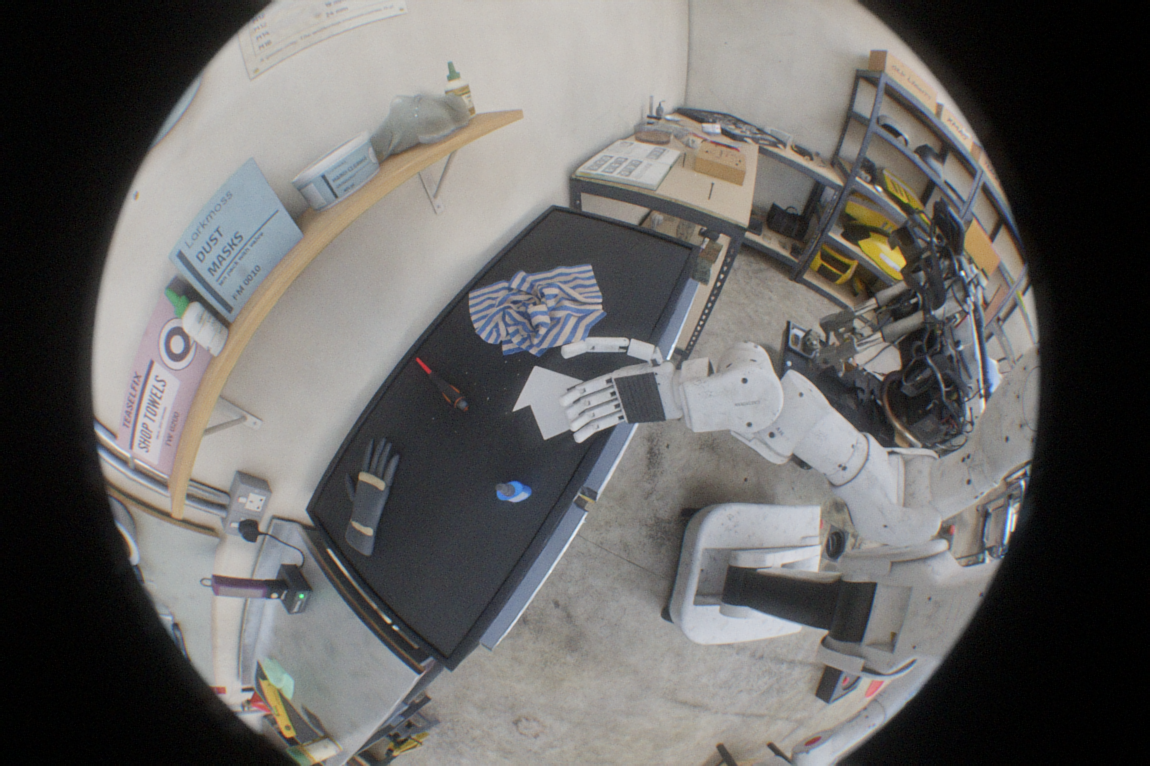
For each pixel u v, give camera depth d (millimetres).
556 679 794
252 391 299
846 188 906
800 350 1182
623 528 1126
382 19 131
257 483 314
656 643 848
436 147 273
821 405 244
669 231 1717
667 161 826
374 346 542
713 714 559
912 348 416
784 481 1110
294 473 421
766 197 1754
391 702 224
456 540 401
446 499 434
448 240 595
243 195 121
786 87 872
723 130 1077
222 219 111
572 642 891
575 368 529
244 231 145
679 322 638
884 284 1440
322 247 218
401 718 381
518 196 718
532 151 658
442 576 371
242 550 270
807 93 799
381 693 232
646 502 1169
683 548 852
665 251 662
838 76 490
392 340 582
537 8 303
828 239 1257
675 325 635
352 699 202
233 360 159
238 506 255
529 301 596
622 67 708
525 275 608
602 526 1140
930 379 405
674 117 1207
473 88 391
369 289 472
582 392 404
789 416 263
